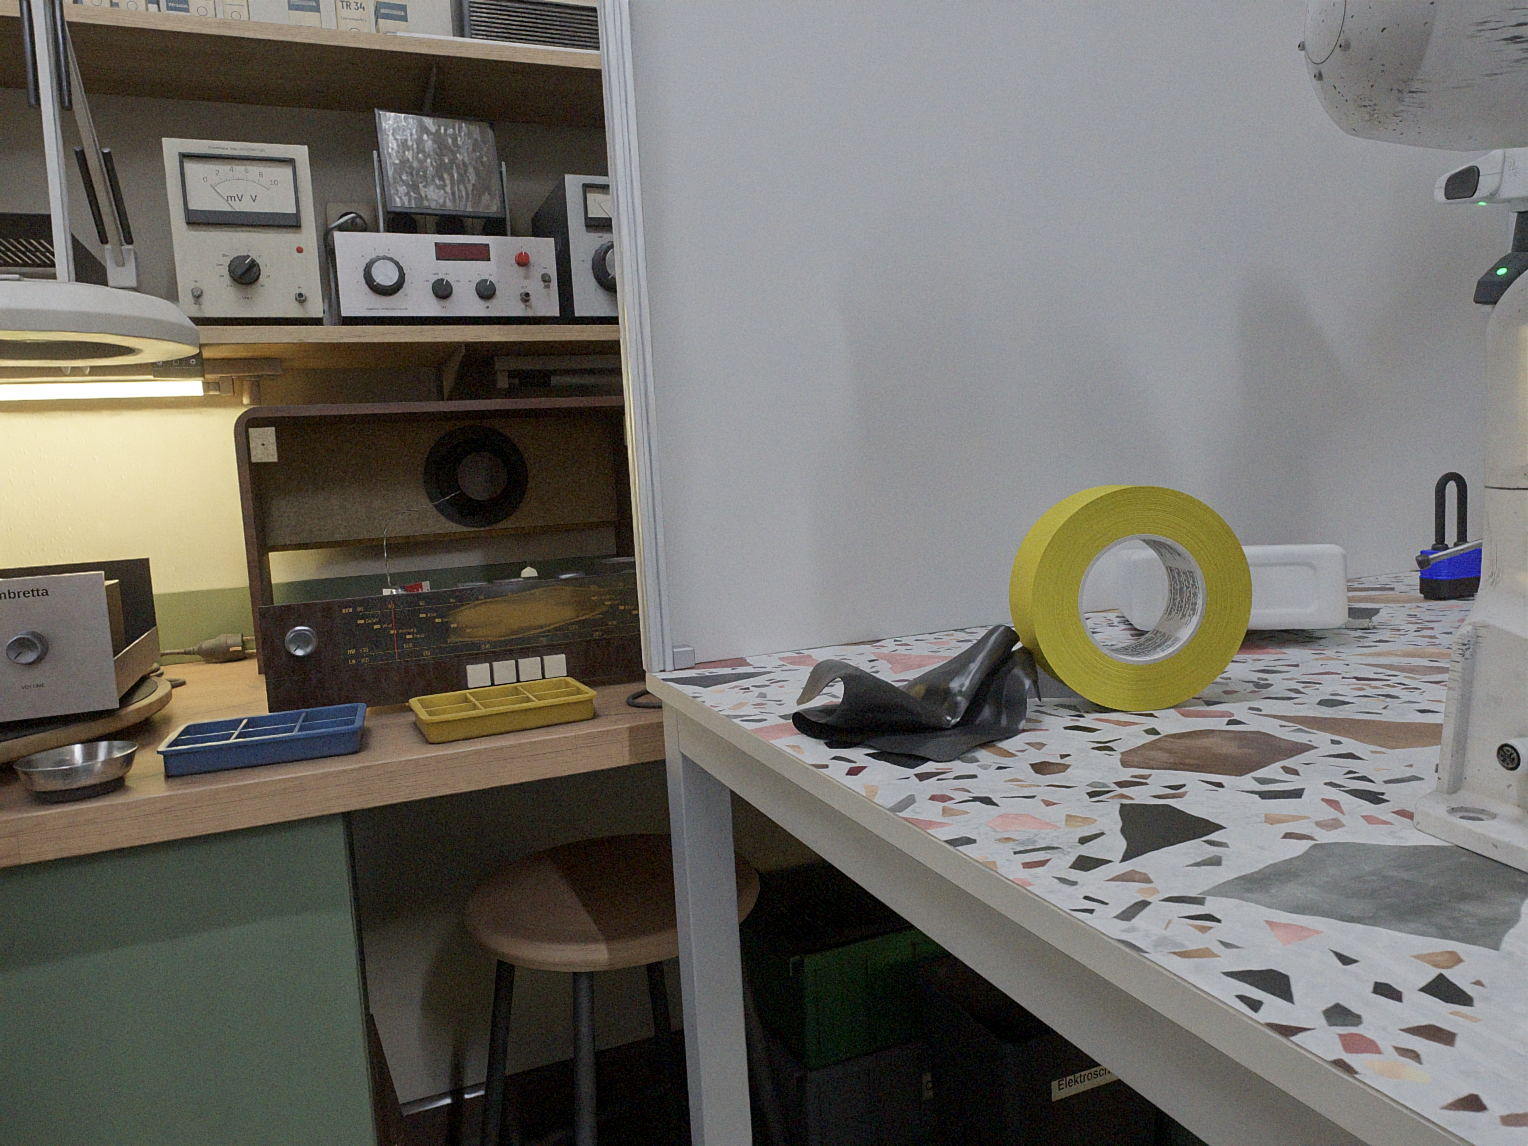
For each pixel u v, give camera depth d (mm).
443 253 1301
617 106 847
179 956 855
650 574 883
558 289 1443
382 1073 1407
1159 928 369
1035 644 671
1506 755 417
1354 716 630
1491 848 411
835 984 1509
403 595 1053
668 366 898
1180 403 1111
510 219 1569
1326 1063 286
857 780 560
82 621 916
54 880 818
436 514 1547
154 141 1430
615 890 1209
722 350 915
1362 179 1188
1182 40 1080
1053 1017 417
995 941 451
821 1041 1502
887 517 987
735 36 901
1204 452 1127
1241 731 612
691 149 893
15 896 809
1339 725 613
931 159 980
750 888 1189
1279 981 328
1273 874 409
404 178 1354
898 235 972
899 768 577
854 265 958
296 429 1468
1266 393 1155
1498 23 379
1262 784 516
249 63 1320
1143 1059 370
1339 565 821
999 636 670
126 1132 849
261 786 848
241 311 1230
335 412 1286
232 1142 879
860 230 957
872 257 964
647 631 889
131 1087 848
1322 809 477
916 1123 1581
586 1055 1086
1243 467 1150
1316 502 1194
